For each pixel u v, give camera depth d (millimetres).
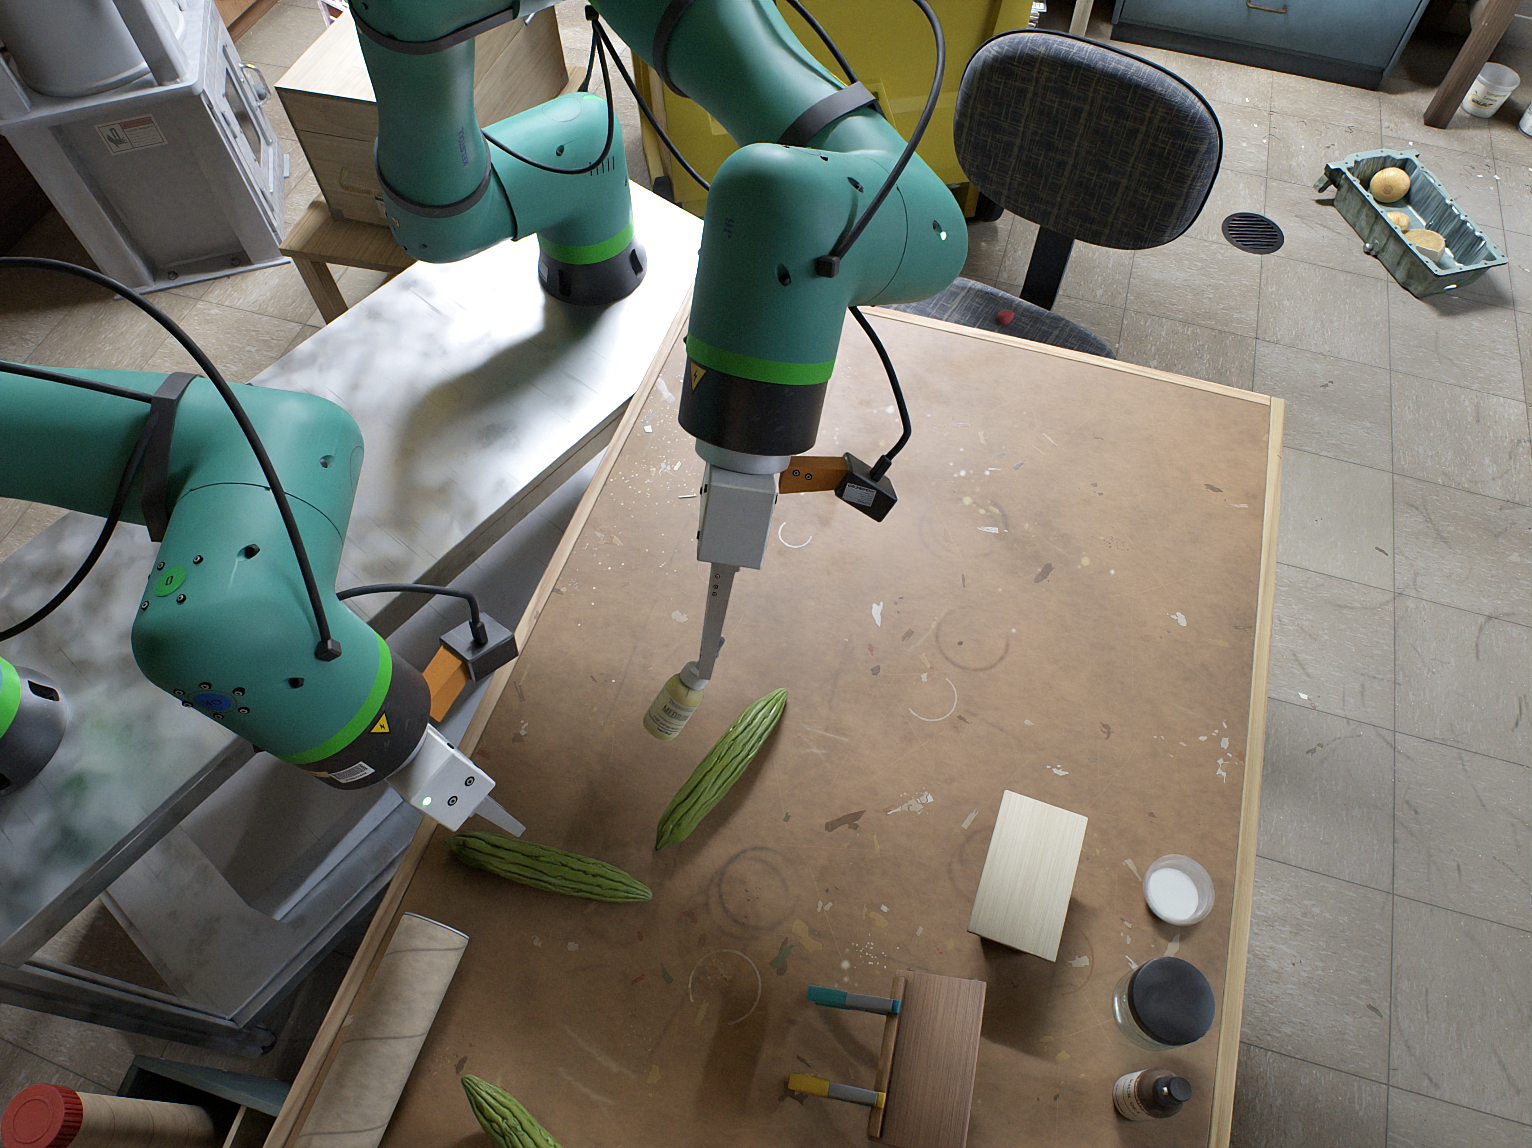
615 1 795
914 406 1173
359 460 684
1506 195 2515
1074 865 846
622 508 1103
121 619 1122
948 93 2101
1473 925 1580
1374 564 1938
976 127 1489
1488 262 2226
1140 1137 781
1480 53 2466
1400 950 1564
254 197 2270
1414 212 2441
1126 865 895
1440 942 1568
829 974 851
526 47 1915
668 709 802
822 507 1100
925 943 863
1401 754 1735
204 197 2289
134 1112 974
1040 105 1411
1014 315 1645
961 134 1514
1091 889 884
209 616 542
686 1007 838
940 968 852
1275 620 1877
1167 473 1119
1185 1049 815
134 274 2333
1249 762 943
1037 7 2805
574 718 975
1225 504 1097
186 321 2322
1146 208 1429
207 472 602
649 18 778
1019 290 2335
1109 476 1118
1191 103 1306
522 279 1397
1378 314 2290
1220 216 2468
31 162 2038
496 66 1829
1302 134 2642
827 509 1099
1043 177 1487
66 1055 1502
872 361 1210
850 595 1043
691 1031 828
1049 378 1194
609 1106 799
